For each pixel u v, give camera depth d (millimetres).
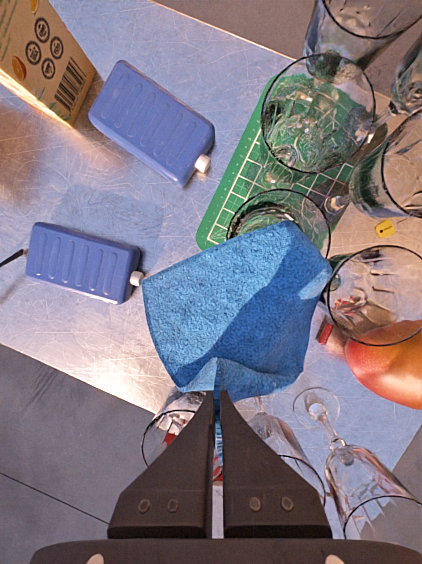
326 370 371
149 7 329
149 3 328
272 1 1051
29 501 1488
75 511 1470
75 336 399
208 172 349
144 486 101
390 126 323
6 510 1511
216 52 329
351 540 73
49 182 370
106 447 1397
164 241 367
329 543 72
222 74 332
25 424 1422
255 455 109
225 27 1078
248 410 390
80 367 405
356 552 70
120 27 335
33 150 366
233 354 195
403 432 373
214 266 191
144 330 387
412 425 371
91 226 373
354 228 342
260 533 85
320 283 180
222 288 189
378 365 279
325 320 362
